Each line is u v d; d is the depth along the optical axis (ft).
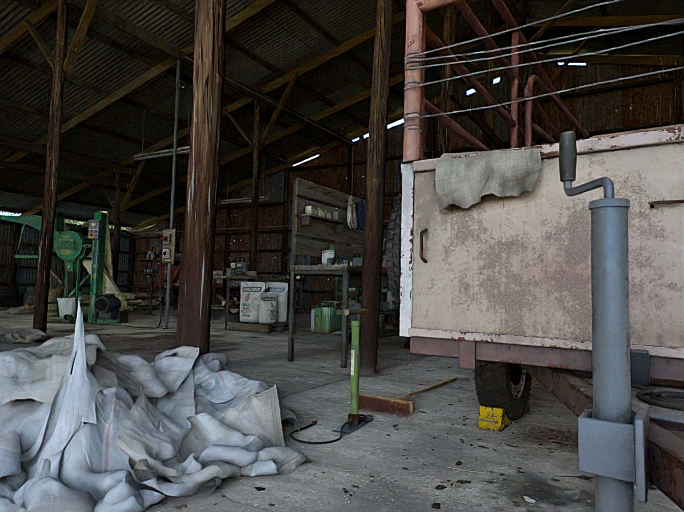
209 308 8.124
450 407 9.618
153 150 36.356
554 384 4.220
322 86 33.405
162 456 5.615
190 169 8.092
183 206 49.945
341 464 6.365
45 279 20.213
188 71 29.091
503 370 8.084
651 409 2.929
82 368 5.465
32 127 31.870
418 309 4.775
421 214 4.827
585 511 5.244
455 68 6.081
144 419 5.732
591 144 4.031
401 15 26.988
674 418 2.735
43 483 4.451
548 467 6.502
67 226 47.547
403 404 8.777
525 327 4.248
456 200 4.551
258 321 24.488
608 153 4.009
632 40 29.915
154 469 5.144
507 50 33.479
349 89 34.413
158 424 5.885
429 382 12.146
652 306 3.782
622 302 2.426
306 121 35.256
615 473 2.341
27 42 24.643
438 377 12.879
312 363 14.659
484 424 8.194
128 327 25.114
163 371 7.222
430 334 4.671
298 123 37.099
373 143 13.198
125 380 6.434
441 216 4.717
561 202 4.166
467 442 7.439
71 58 20.868
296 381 11.818
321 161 42.827
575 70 33.251
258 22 26.166
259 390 7.051
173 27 25.383
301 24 26.992
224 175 44.914
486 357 4.432
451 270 4.628
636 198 3.885
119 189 37.608
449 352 4.613
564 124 33.391
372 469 6.220
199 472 5.336
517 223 4.342
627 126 31.543
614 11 27.276
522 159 4.278
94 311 27.468
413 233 4.857
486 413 8.248
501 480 5.998
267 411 6.914
